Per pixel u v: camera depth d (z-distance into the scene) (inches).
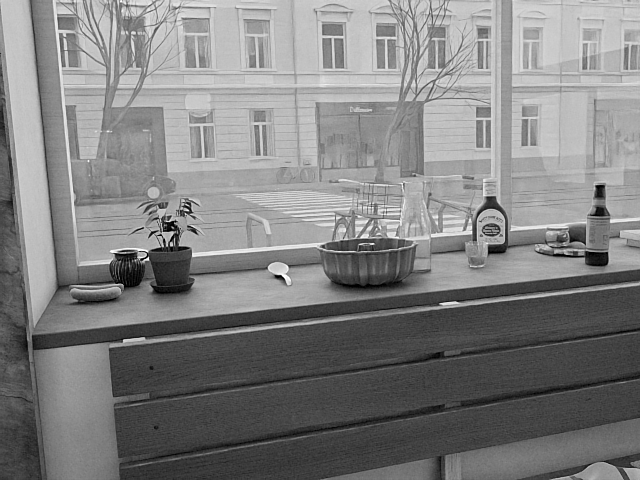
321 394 53.50
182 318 51.47
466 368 57.46
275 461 53.01
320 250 61.68
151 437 49.62
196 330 51.85
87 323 50.92
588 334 64.03
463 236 80.65
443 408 58.27
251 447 52.21
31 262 51.85
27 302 47.42
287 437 53.44
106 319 51.98
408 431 56.48
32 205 54.53
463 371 57.40
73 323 51.08
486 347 60.60
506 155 81.26
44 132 64.64
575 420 61.94
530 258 72.97
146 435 49.48
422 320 55.49
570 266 67.33
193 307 55.05
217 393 50.78
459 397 57.62
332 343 53.21
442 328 56.19
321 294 58.30
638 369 63.51
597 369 61.96
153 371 49.01
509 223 82.67
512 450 63.03
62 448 49.99
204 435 50.88
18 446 48.47
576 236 78.73
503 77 79.73
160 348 48.95
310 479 54.19
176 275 61.21
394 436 56.11
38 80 63.91
